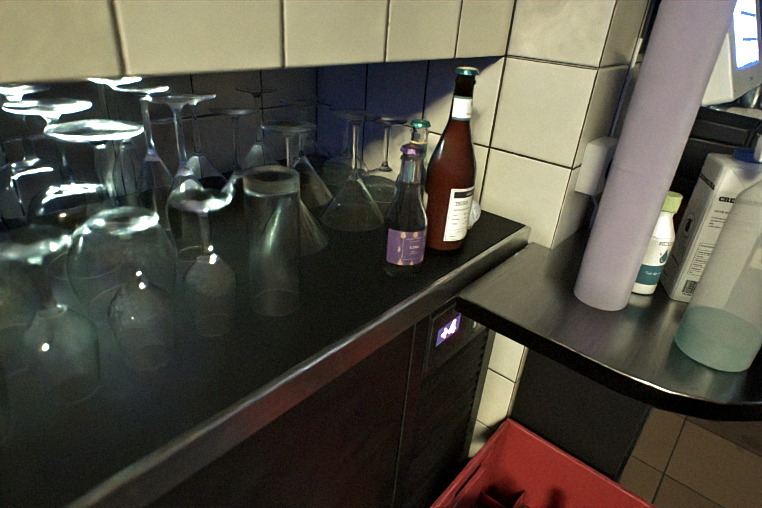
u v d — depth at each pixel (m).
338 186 0.946
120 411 0.416
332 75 1.036
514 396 1.001
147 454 0.381
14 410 0.409
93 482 0.356
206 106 0.897
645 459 1.518
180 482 0.404
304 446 0.568
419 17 0.585
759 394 0.531
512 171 0.829
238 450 0.478
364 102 1.001
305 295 0.596
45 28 0.314
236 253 0.678
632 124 0.567
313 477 0.610
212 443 0.416
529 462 0.984
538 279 0.724
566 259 0.789
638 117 0.559
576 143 0.744
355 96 1.012
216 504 0.482
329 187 0.938
